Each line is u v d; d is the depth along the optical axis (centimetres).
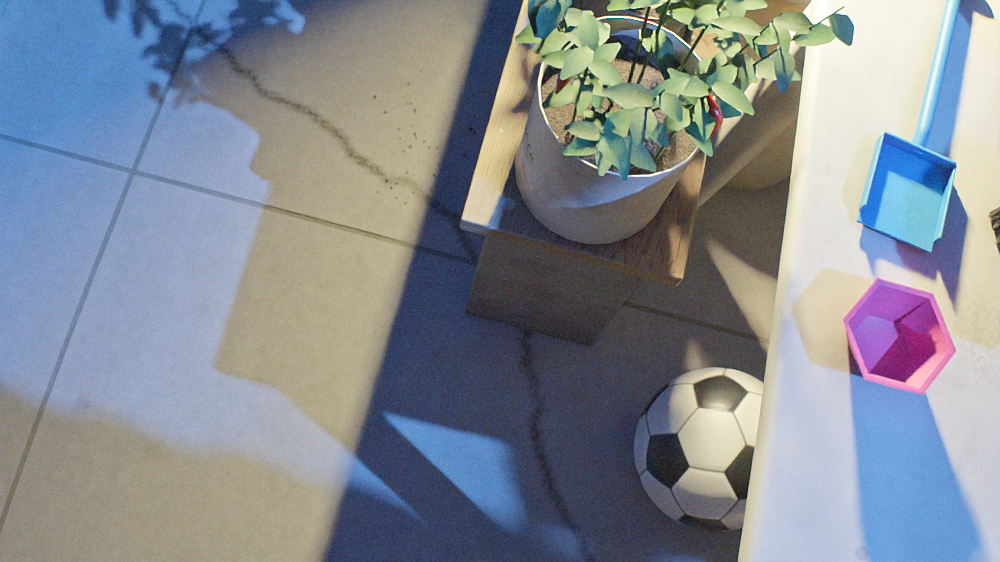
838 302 85.7
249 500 141.8
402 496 144.6
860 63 93.6
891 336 85.2
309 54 164.6
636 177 98.3
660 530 147.7
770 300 161.1
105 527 138.0
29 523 136.8
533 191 112.0
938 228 87.6
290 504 142.3
